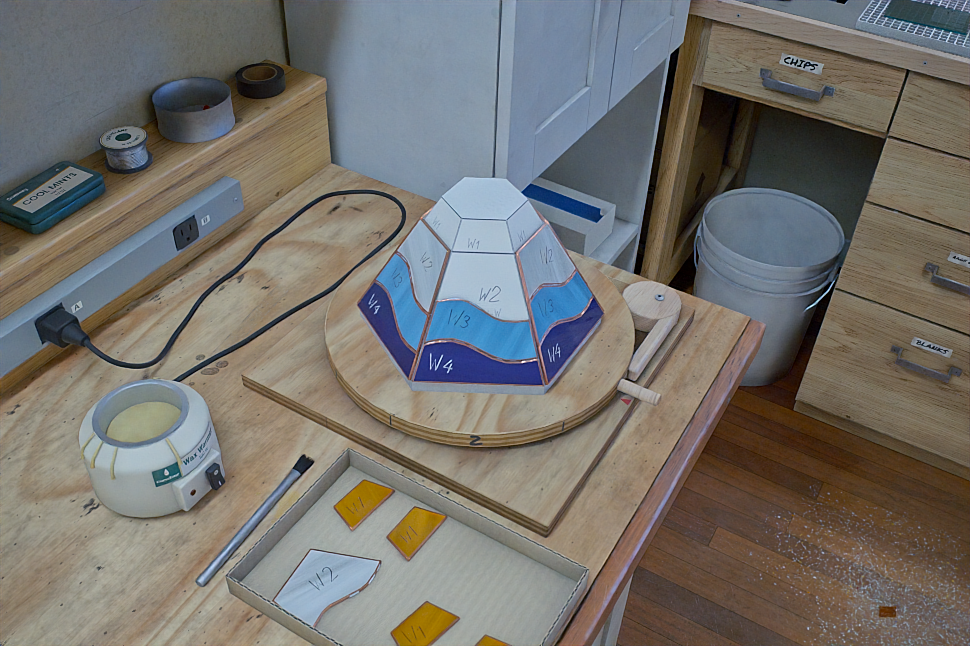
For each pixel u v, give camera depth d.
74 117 0.963
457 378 0.835
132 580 0.737
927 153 1.534
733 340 0.982
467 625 0.713
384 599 0.728
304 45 1.177
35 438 0.848
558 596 0.735
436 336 0.826
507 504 0.785
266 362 0.909
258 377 0.893
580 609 0.731
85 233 0.903
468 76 1.069
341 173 1.211
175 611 0.717
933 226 1.598
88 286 0.907
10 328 0.846
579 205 1.723
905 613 1.687
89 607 0.717
